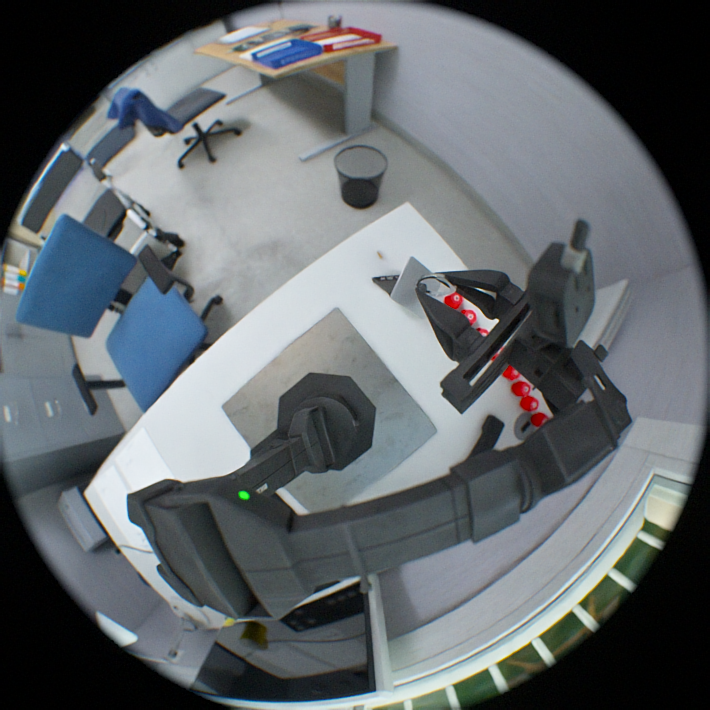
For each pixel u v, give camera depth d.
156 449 0.561
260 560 0.107
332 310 0.559
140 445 0.561
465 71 0.583
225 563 0.116
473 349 0.193
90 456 1.051
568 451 0.097
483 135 0.867
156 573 0.545
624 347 0.519
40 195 0.418
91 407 0.627
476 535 0.117
